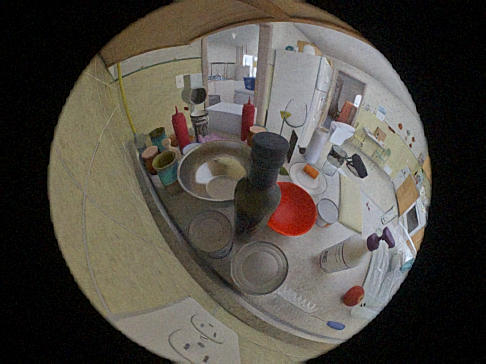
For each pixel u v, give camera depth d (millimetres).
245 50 2868
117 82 336
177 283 91
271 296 178
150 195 236
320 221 297
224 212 336
